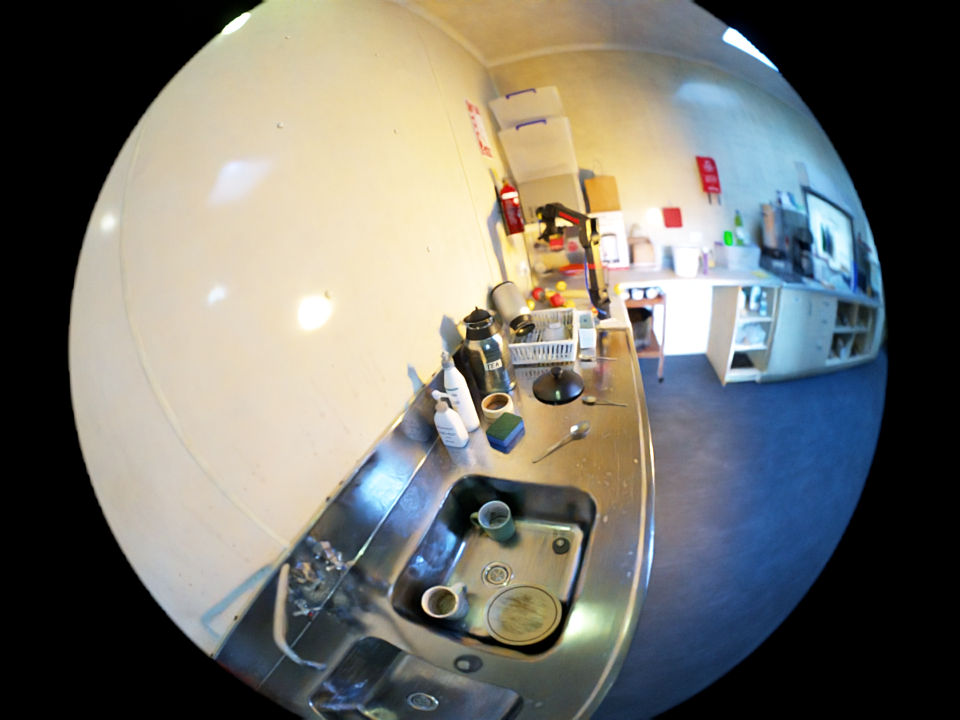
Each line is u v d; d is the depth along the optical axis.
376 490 0.525
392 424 0.603
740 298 1.208
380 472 0.544
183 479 0.164
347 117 0.430
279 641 0.079
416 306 0.713
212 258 0.241
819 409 0.669
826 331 0.685
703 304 1.794
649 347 1.845
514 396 0.844
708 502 0.892
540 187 1.462
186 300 0.206
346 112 0.422
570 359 0.919
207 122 0.117
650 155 1.396
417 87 0.650
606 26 0.558
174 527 0.103
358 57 0.371
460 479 0.605
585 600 0.275
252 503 0.273
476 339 0.793
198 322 0.230
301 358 0.408
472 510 0.651
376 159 0.546
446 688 0.184
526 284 1.715
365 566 0.407
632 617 0.205
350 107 0.427
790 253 0.962
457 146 0.924
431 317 0.774
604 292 1.088
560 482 0.523
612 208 1.565
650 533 0.340
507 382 0.857
